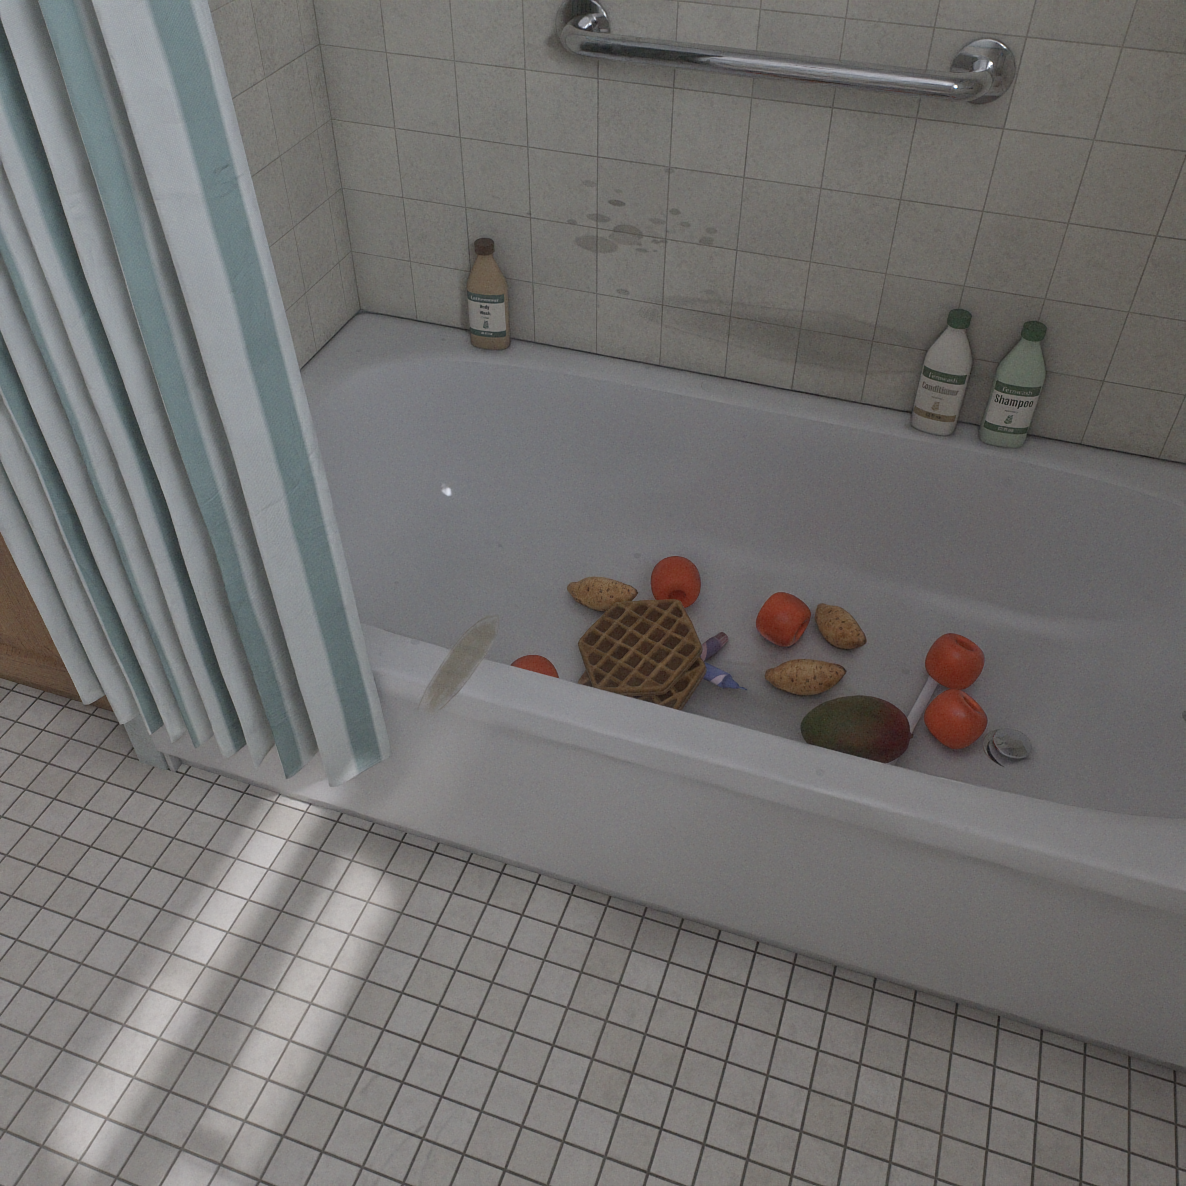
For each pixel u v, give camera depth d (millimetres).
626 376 1802
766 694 1676
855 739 1503
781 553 1858
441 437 1923
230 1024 1435
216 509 1119
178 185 869
